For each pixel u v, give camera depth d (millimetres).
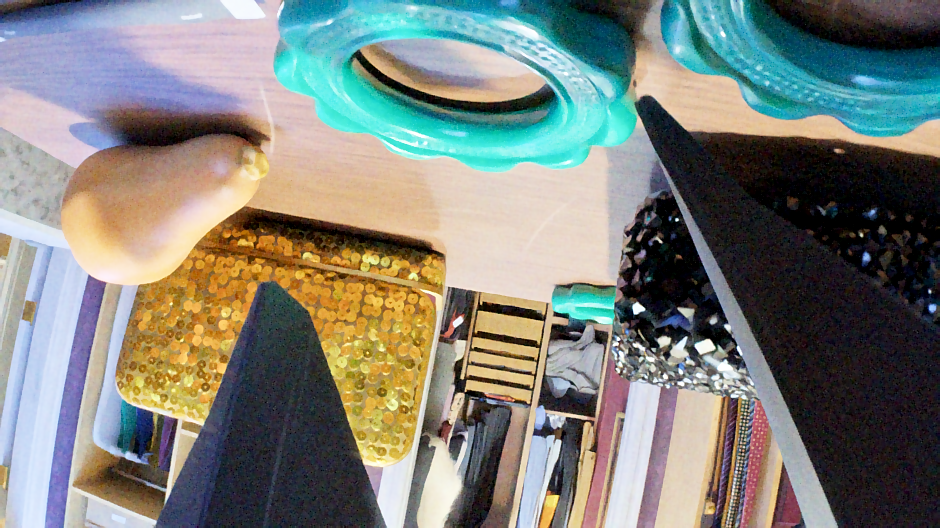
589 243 295
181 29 149
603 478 3483
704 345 149
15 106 230
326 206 319
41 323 2164
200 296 334
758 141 154
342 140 217
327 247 370
